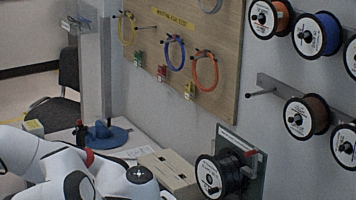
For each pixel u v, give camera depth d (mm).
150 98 2278
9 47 4903
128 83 2431
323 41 1249
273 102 1607
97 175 1435
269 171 1687
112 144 2242
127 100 2476
